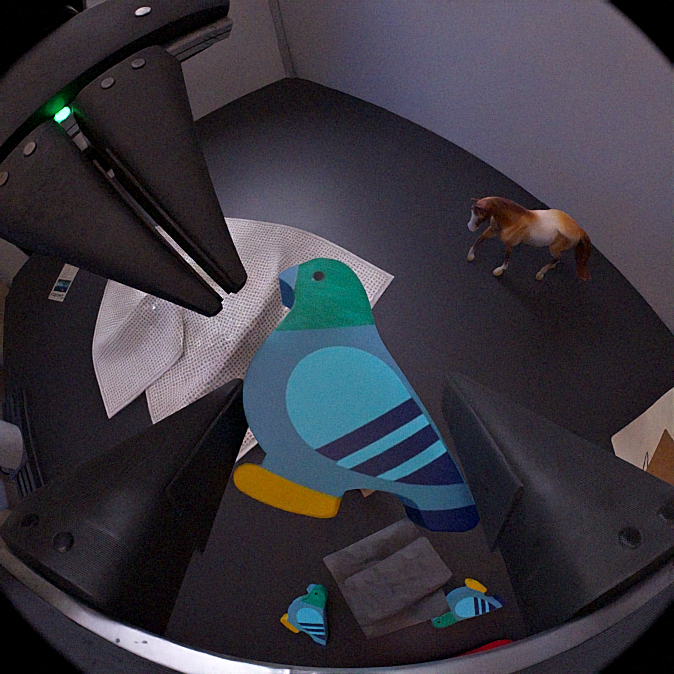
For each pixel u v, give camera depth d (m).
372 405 0.086
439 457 0.082
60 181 0.051
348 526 0.345
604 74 0.230
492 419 0.067
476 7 0.298
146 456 0.055
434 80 0.510
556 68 0.292
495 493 0.054
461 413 0.079
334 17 0.529
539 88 0.348
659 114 0.195
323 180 0.583
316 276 0.101
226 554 0.337
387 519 0.344
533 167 0.482
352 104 0.714
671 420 0.319
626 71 0.193
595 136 0.326
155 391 0.438
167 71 0.060
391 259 0.490
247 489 0.075
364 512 0.350
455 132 0.581
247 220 0.556
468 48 0.387
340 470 0.079
